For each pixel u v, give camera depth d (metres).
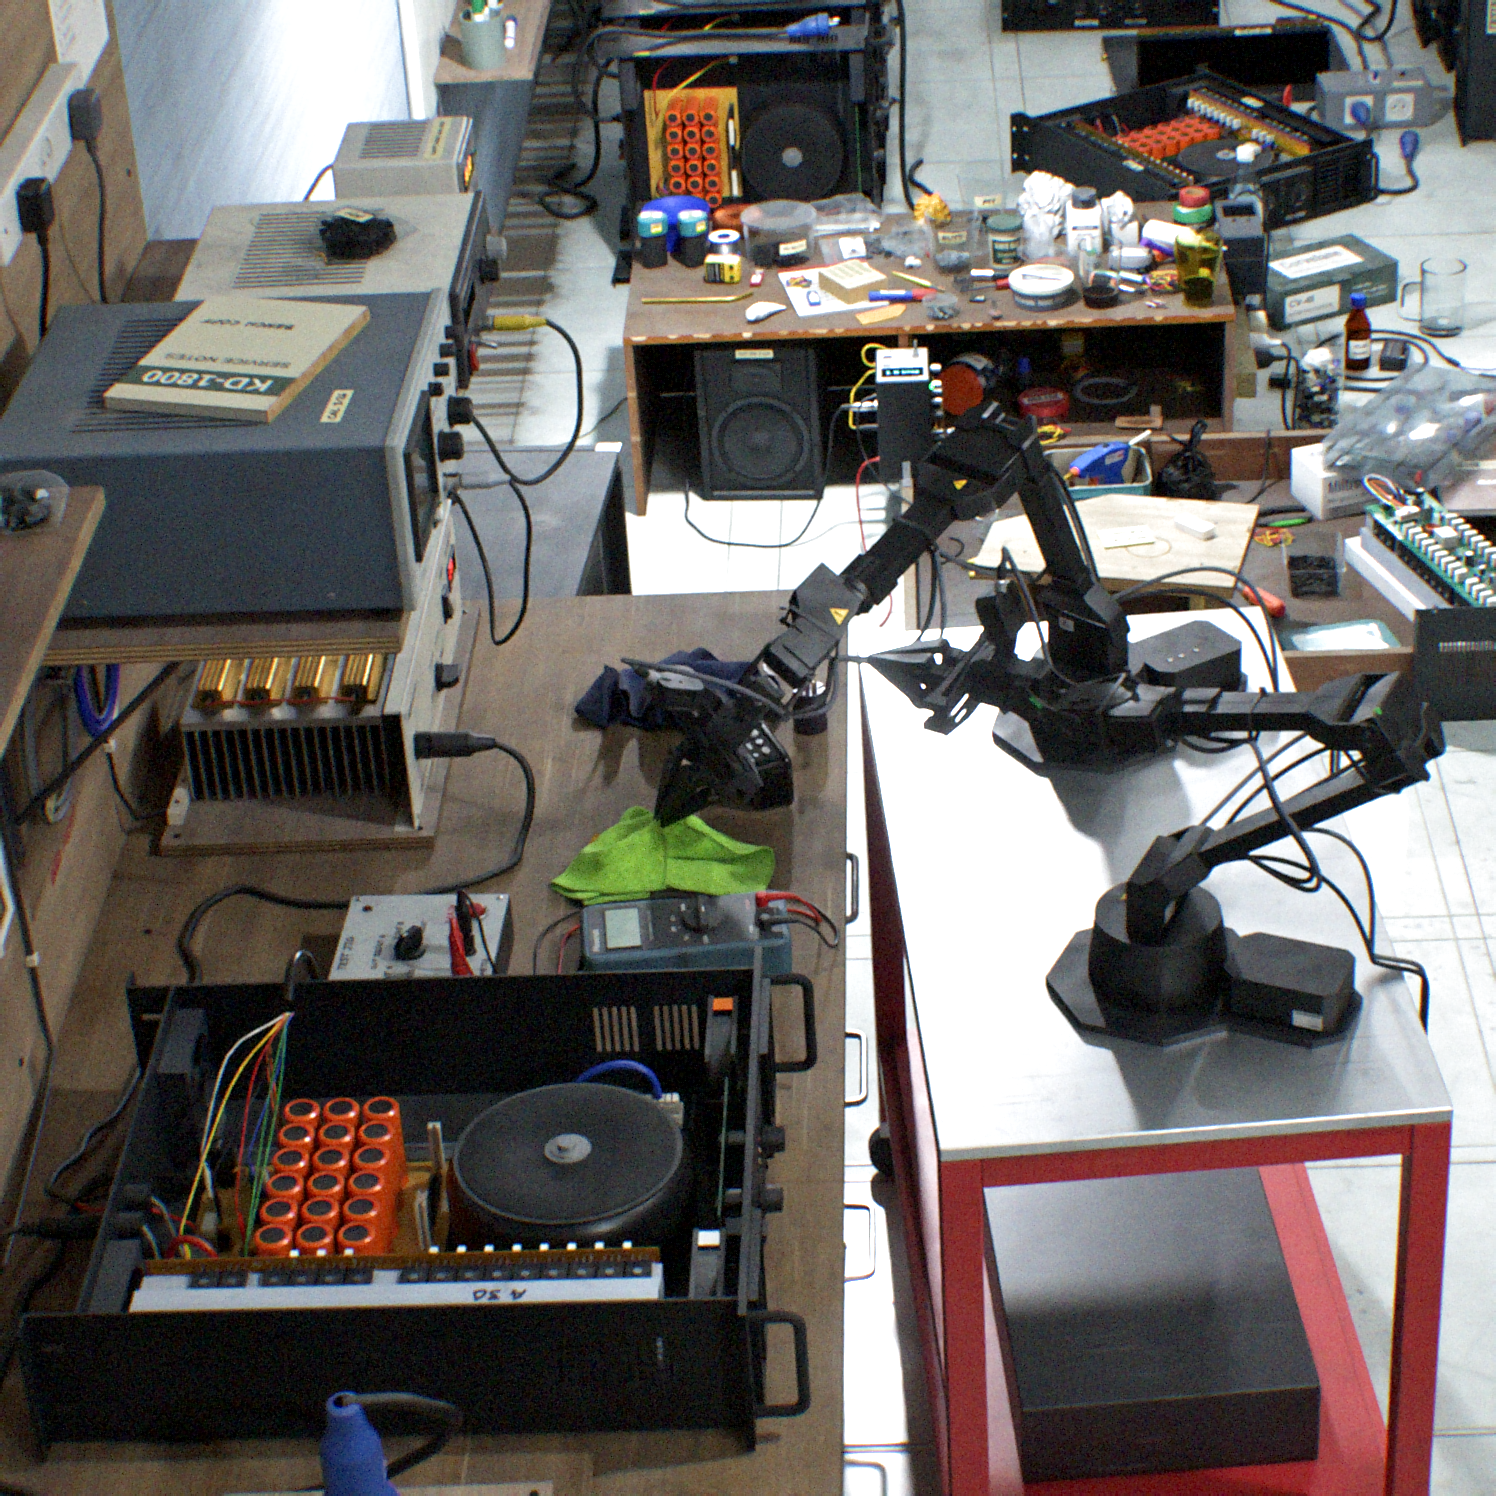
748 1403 2.710
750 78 6.793
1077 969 3.405
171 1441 2.786
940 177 7.316
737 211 6.224
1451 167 7.215
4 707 2.511
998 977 3.416
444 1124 3.119
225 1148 3.017
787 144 6.756
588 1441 2.760
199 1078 3.074
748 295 5.965
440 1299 2.724
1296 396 6.027
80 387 3.038
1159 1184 3.834
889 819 3.680
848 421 6.308
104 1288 2.766
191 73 4.130
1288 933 3.454
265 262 3.413
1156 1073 3.265
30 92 3.294
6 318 3.182
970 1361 3.314
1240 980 3.299
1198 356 6.182
